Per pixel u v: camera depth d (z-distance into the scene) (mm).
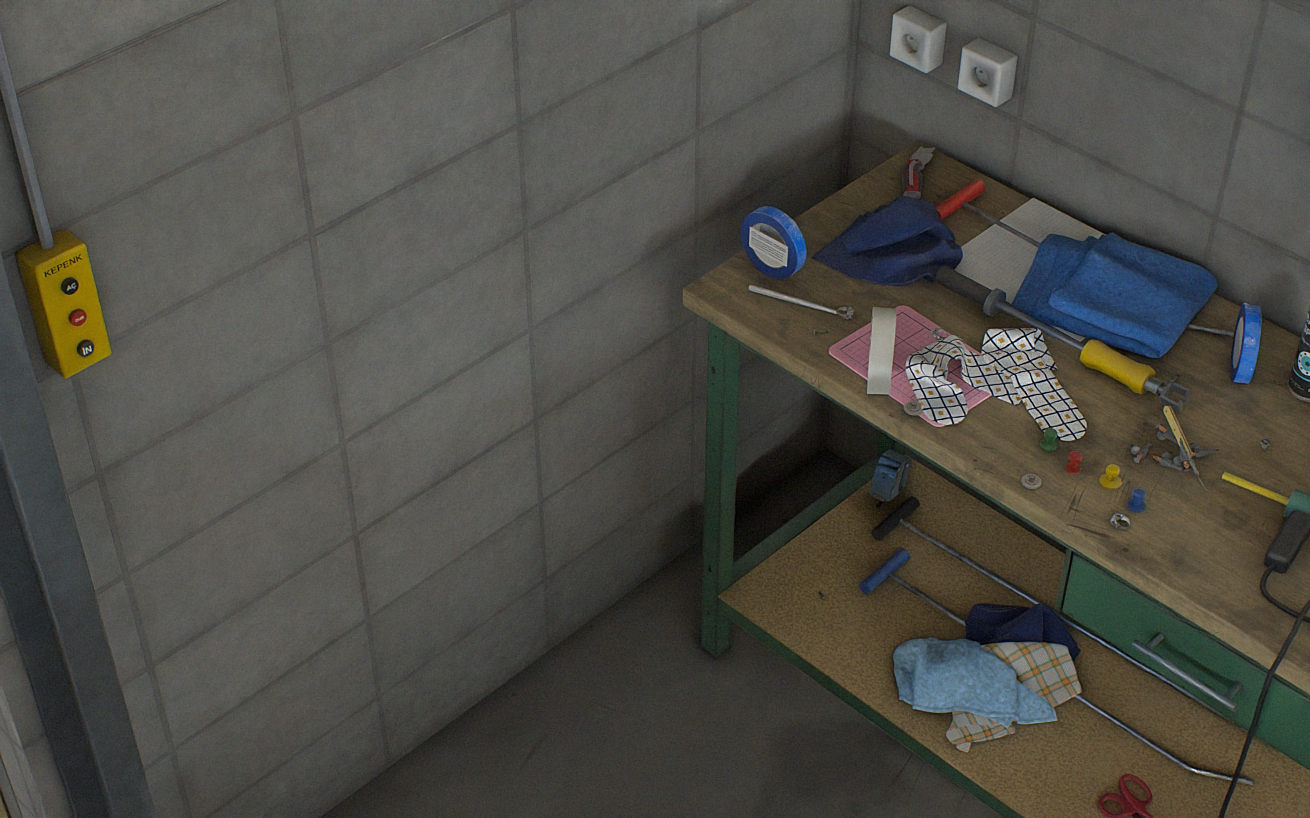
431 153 2848
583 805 3479
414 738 3555
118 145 2431
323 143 2682
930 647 3474
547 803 3482
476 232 3005
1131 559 2721
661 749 3573
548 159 3047
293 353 2839
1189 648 2755
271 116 2591
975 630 3526
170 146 2491
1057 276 3174
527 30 2871
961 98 3397
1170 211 3180
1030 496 2814
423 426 3139
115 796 2756
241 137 2570
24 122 2315
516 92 2919
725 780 3521
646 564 3860
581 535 3636
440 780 3520
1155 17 3017
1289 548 2687
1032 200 3357
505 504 3410
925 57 3347
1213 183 3089
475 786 3510
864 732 3603
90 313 2461
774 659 3735
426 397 3109
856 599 3609
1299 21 2836
